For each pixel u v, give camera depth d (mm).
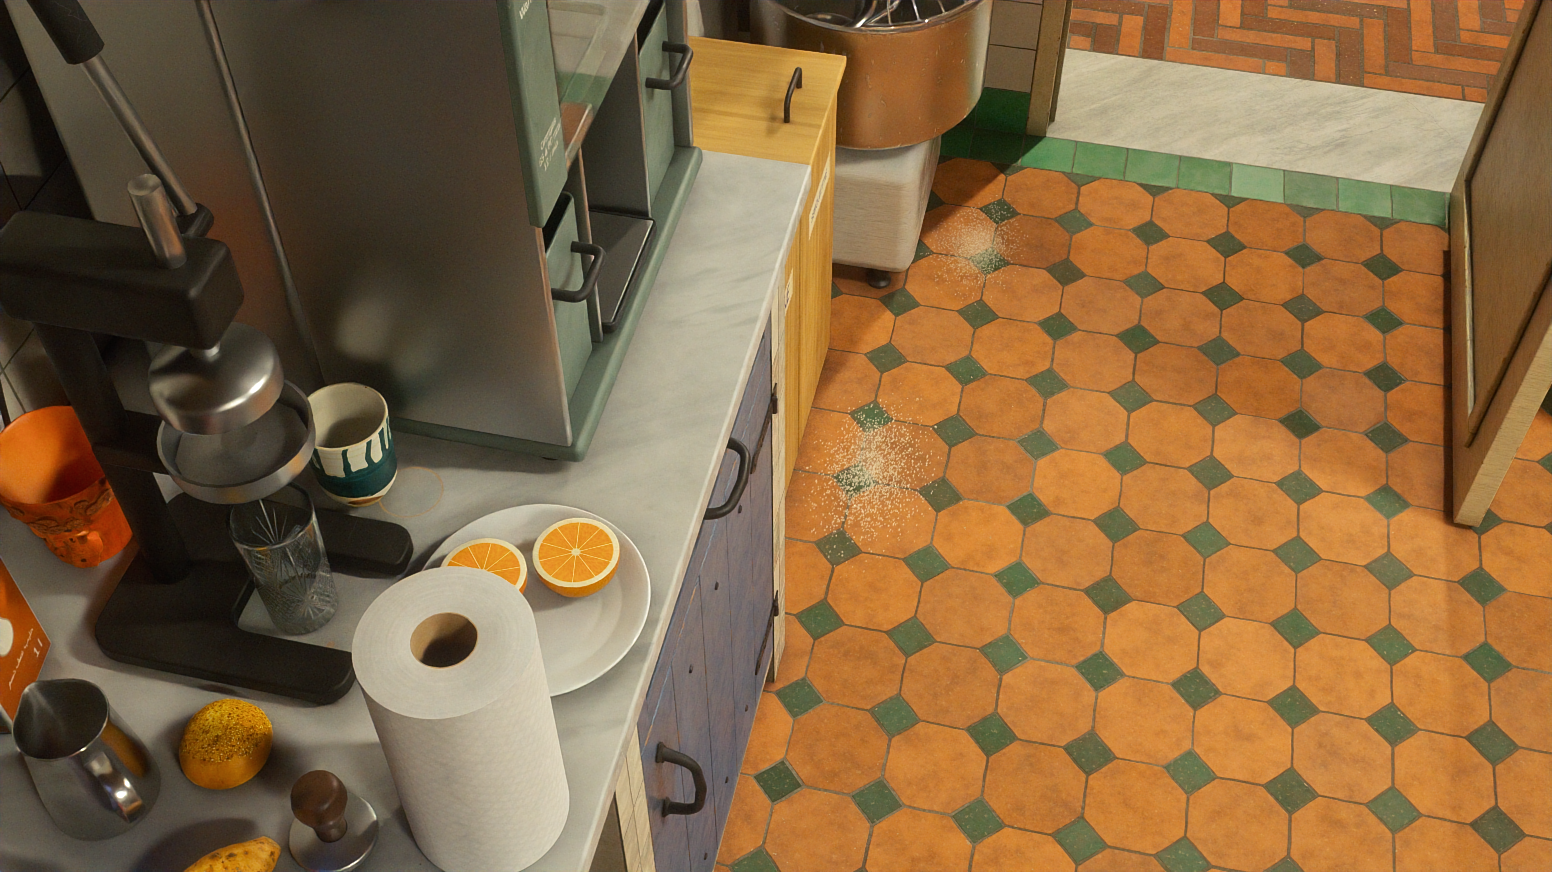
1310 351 2858
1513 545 2579
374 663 1106
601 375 1540
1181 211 3100
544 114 1238
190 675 1362
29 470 1435
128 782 1204
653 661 1397
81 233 1130
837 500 2647
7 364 1471
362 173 1283
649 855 1664
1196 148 3222
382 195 1296
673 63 1679
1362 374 2822
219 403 1164
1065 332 2892
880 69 2577
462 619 1134
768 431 1976
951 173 3175
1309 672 2428
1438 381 2810
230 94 1254
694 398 1575
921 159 2794
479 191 1269
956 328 2900
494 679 1097
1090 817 2275
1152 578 2542
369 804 1276
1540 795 2292
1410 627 2479
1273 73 3379
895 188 2771
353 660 1107
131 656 1362
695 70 2374
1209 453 2707
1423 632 2473
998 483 2668
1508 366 2438
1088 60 3410
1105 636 2472
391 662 1106
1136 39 3457
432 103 1213
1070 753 2342
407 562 1436
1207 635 2472
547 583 1386
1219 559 2565
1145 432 2738
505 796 1172
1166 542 2587
